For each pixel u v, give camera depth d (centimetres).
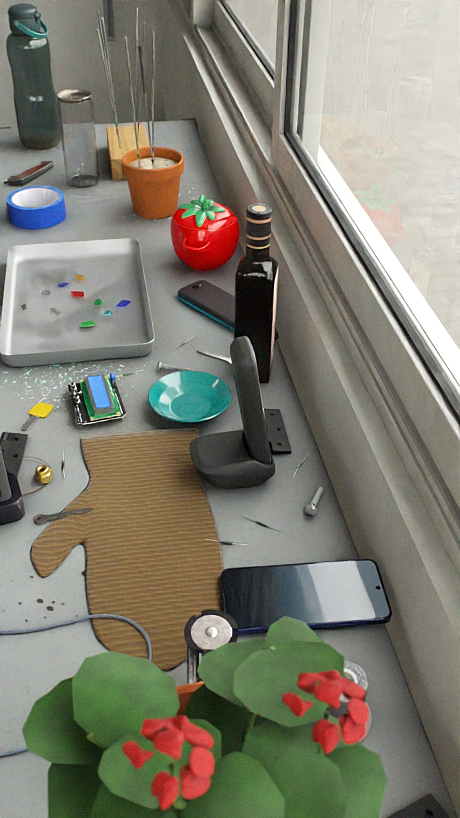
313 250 102.8
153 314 113.5
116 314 113.2
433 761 62.9
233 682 48.3
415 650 70.9
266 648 47.9
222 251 119.6
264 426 81.7
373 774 43.2
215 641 61.5
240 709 49.1
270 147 133.0
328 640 71.5
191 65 185.5
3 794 60.5
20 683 67.8
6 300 113.2
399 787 61.3
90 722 43.7
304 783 41.3
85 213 138.7
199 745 37.1
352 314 92.8
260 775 41.4
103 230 133.7
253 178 128.7
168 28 228.2
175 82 223.3
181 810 41.0
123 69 252.7
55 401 97.8
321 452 98.0
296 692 43.9
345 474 88.2
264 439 82.8
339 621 71.9
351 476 85.9
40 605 74.1
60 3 238.2
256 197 123.4
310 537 81.0
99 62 250.3
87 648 70.6
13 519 81.8
